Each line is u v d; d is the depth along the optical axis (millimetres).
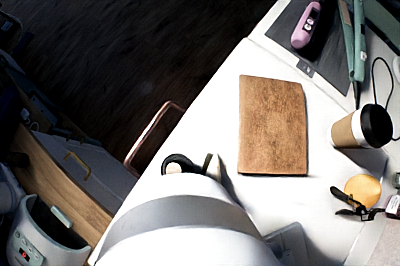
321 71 311
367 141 196
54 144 490
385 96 320
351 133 222
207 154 269
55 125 661
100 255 51
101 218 362
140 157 1017
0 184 294
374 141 189
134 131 1039
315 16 286
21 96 567
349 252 261
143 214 59
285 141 276
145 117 1056
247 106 282
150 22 1174
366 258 257
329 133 283
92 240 351
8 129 520
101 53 1117
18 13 1181
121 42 1137
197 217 56
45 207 351
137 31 1157
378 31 686
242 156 269
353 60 308
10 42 1117
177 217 55
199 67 1126
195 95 1093
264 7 1253
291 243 245
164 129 1050
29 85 853
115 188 555
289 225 259
